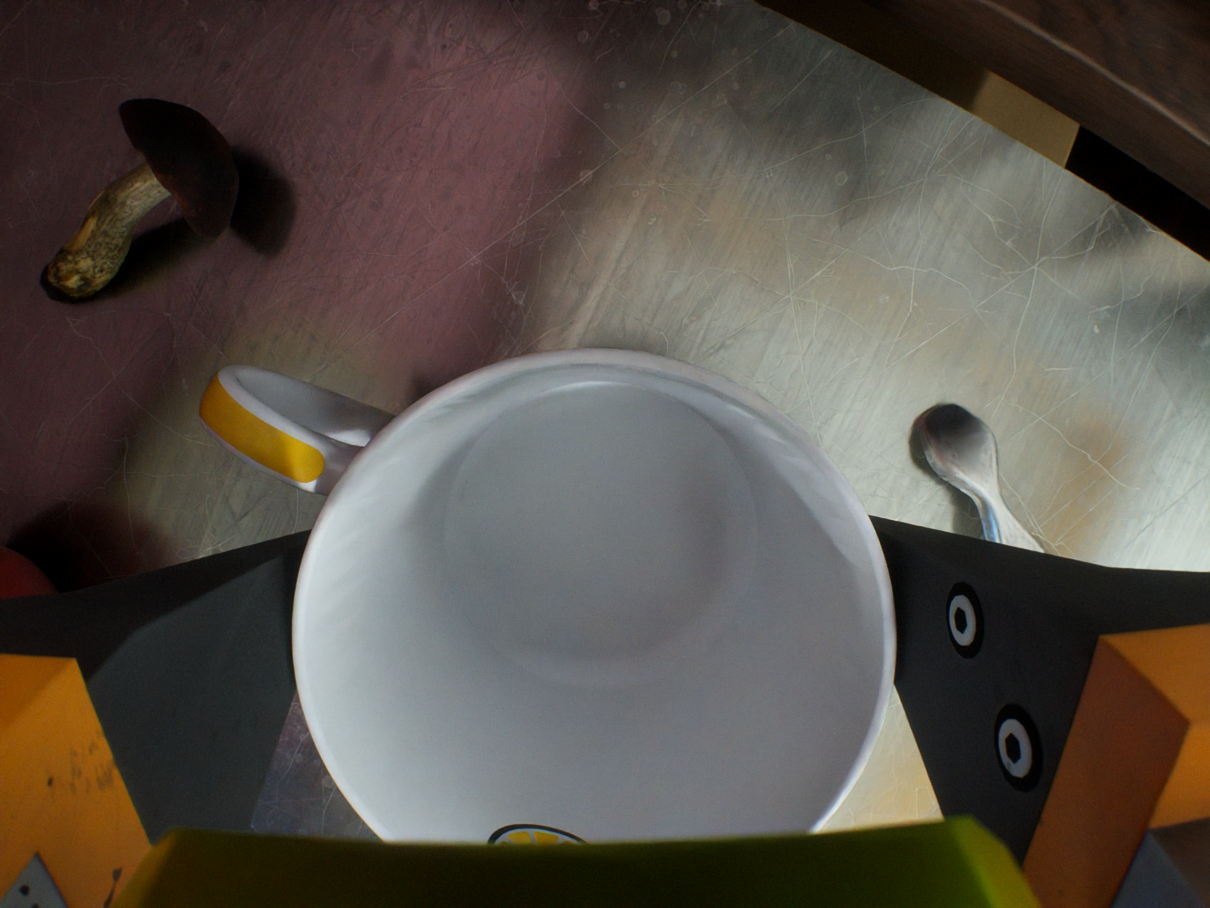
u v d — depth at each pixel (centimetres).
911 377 17.2
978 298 17.0
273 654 8.9
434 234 17.2
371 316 17.4
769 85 16.8
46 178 17.2
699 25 16.7
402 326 17.4
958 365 17.2
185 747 6.7
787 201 17.0
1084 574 7.1
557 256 17.2
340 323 17.4
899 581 9.2
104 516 17.9
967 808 7.2
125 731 5.8
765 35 16.7
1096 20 16.4
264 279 17.3
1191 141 16.9
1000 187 16.8
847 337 17.2
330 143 17.1
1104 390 17.1
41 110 17.1
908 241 17.0
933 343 17.1
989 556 8.1
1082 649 5.5
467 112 16.9
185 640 6.9
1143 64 16.4
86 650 5.8
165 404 17.6
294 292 17.4
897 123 16.8
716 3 16.6
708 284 17.2
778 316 17.2
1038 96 19.0
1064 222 16.8
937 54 62.3
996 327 17.1
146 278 17.4
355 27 16.8
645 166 17.0
